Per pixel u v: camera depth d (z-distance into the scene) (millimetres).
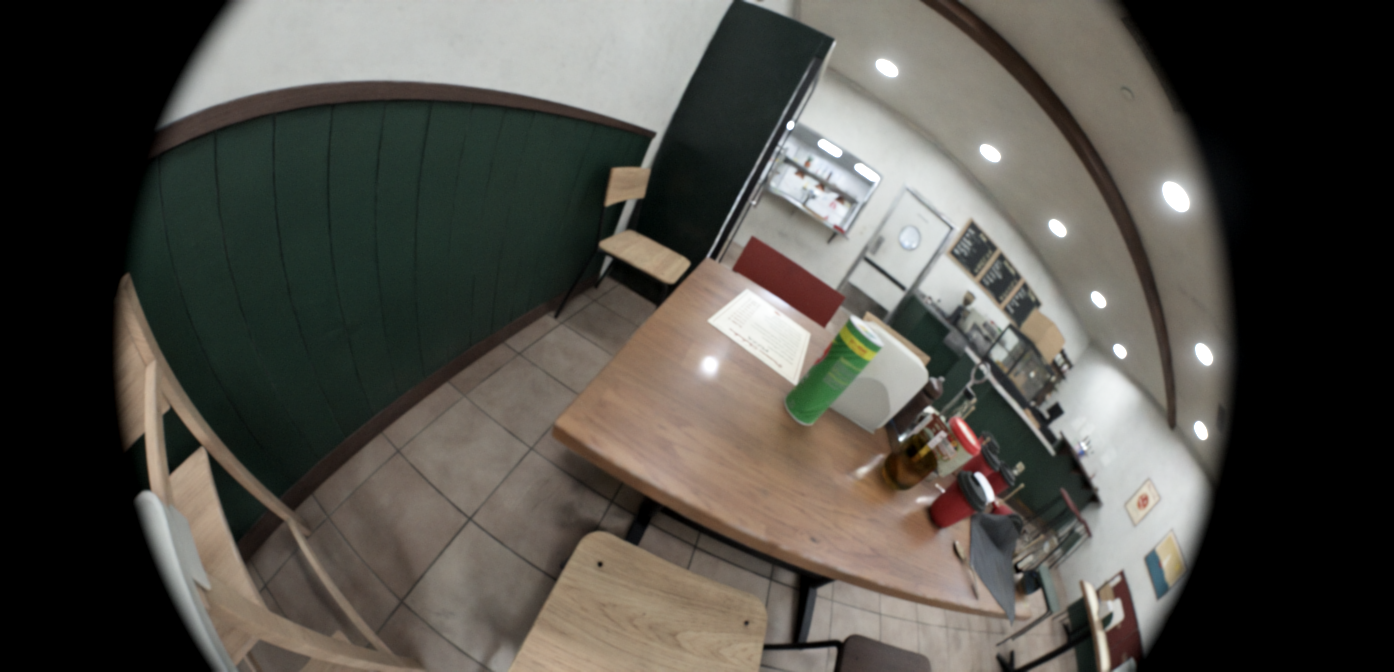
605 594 428
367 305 569
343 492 569
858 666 415
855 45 2098
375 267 547
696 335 567
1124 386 1746
